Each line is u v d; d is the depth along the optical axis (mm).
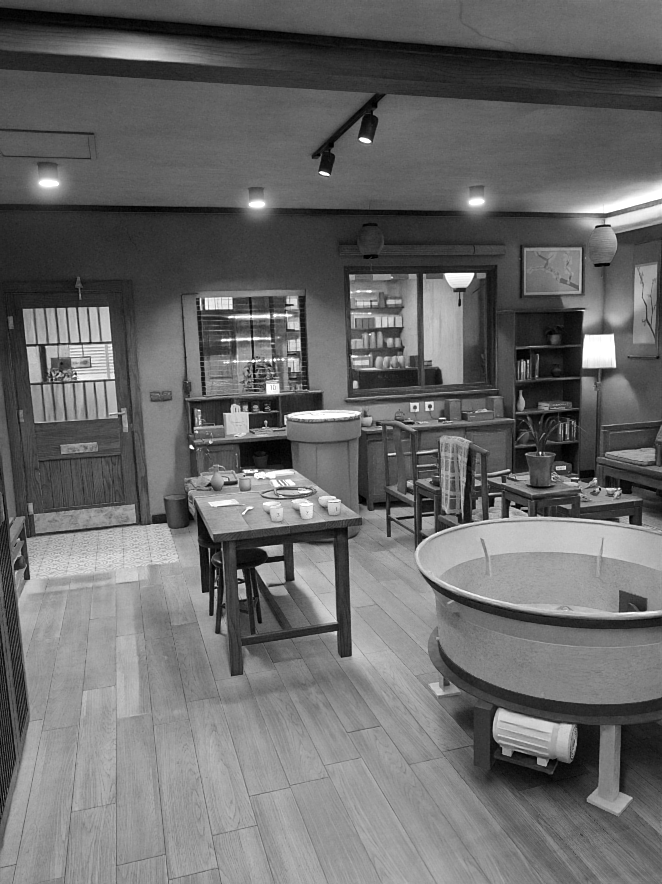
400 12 2505
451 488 4317
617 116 3845
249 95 3298
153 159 4382
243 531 3215
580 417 7051
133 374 6036
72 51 2456
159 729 2939
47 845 2280
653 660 2330
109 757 2753
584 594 3271
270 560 4629
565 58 2964
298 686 3258
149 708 3112
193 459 5986
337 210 6324
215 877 2118
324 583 4607
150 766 2685
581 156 4715
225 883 2092
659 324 6566
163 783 2578
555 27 2678
